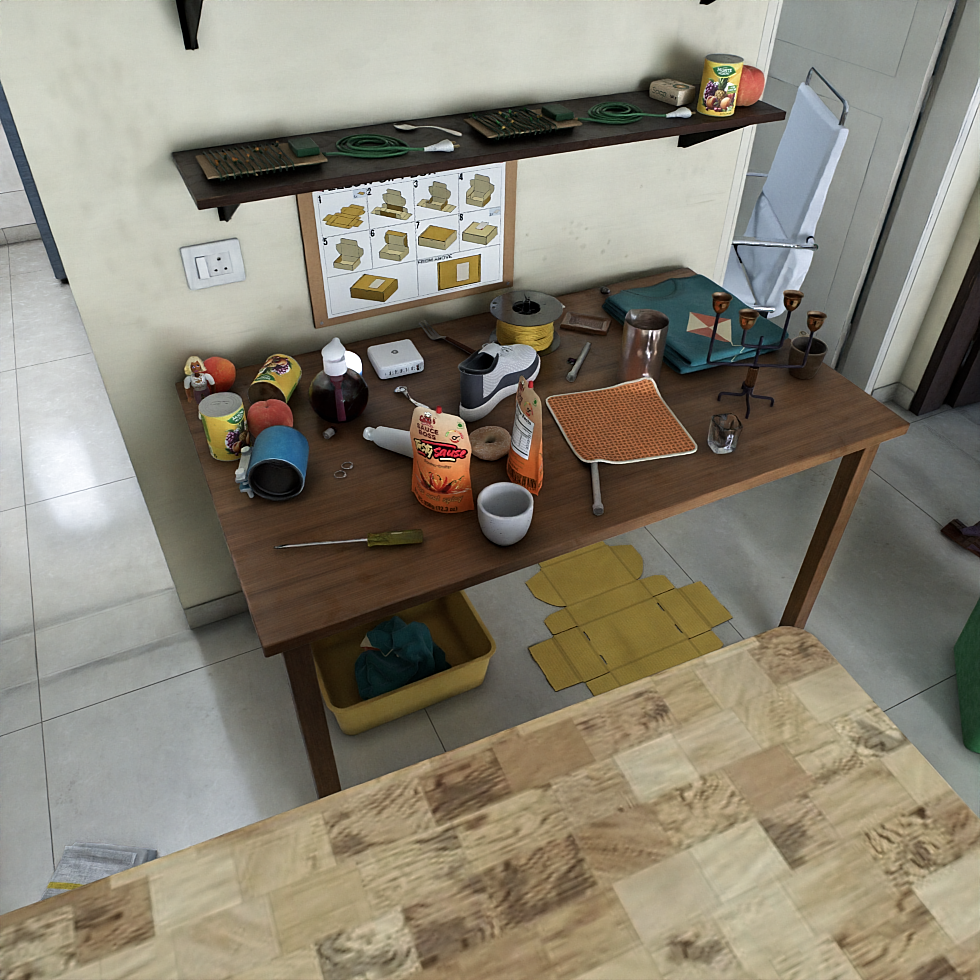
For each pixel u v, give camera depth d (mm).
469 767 874
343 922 751
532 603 2225
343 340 1823
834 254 2808
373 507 1403
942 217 2501
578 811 838
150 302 1578
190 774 1824
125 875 779
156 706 1956
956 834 824
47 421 2807
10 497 2509
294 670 1278
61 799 1771
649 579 2296
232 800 1779
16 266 3689
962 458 2742
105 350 1595
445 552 1325
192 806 1767
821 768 879
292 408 1618
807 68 2677
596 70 1700
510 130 1501
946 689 2032
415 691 1886
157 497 1852
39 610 2172
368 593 1256
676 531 2449
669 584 2283
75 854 1664
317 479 1456
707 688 956
